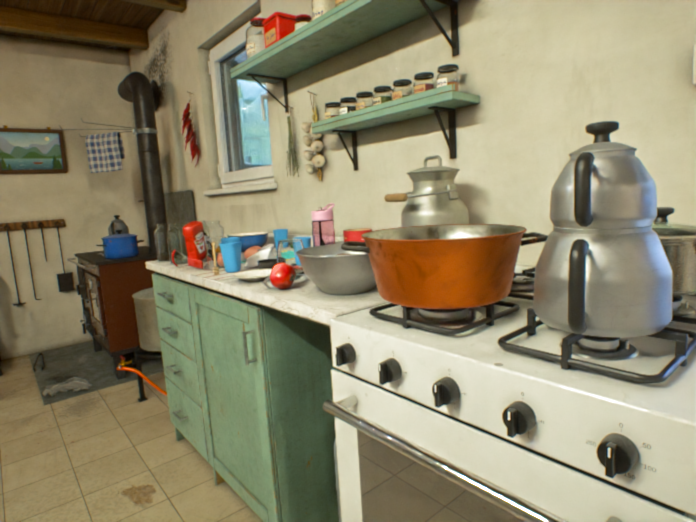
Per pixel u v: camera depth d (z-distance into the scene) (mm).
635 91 960
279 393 1254
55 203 3495
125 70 3752
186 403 1804
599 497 494
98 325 2884
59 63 3439
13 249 3338
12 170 3281
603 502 491
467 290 708
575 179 513
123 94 3083
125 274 2810
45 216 3458
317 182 1910
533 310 695
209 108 2749
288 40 1561
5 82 3228
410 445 647
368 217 1690
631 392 489
